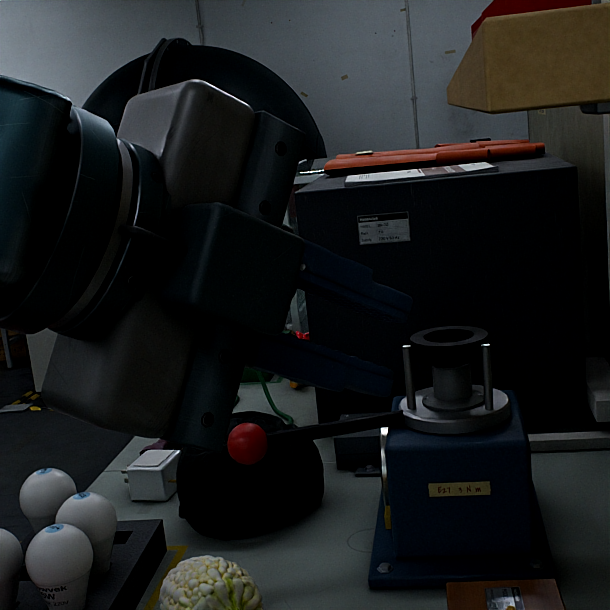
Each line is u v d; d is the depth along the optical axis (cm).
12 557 79.0
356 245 120.6
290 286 26.8
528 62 16.5
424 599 82.8
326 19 558.4
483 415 86.2
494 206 116.8
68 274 23.8
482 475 84.2
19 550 80.3
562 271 117.4
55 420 408.3
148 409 26.3
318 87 568.4
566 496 100.6
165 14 572.4
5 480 340.9
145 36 577.4
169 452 114.4
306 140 458.1
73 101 593.9
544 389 121.2
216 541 98.8
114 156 24.6
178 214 26.6
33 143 23.2
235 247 25.5
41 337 428.5
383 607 82.2
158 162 26.9
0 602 79.3
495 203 116.7
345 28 557.9
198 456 99.4
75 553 77.5
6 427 405.8
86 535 83.3
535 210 116.1
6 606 79.9
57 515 84.8
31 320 24.7
